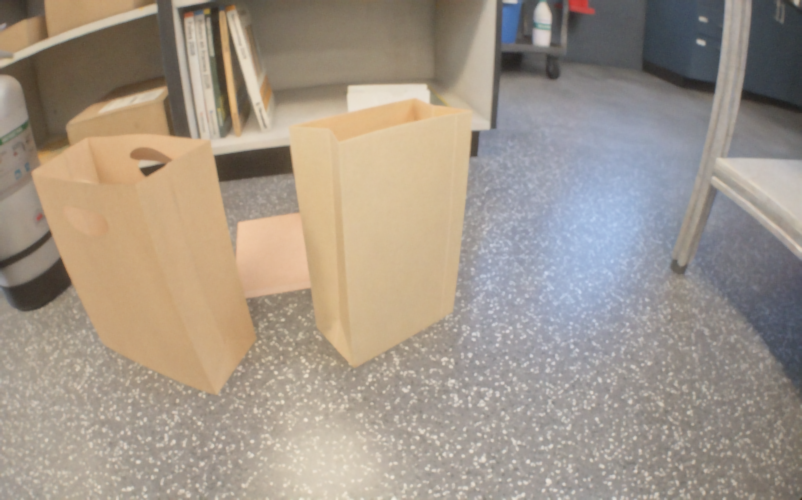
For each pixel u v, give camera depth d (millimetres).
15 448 356
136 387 476
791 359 434
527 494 364
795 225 366
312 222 475
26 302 567
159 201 355
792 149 1353
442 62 1209
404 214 459
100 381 477
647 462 368
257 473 393
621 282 633
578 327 558
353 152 386
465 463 403
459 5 988
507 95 1558
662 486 338
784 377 411
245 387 490
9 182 487
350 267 443
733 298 573
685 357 486
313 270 517
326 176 436
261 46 1166
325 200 452
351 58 1238
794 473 280
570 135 1198
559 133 1209
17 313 574
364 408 468
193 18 741
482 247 725
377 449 422
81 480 348
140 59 1097
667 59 2128
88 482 348
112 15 669
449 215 501
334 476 394
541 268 673
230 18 765
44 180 370
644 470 361
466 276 662
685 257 615
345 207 406
